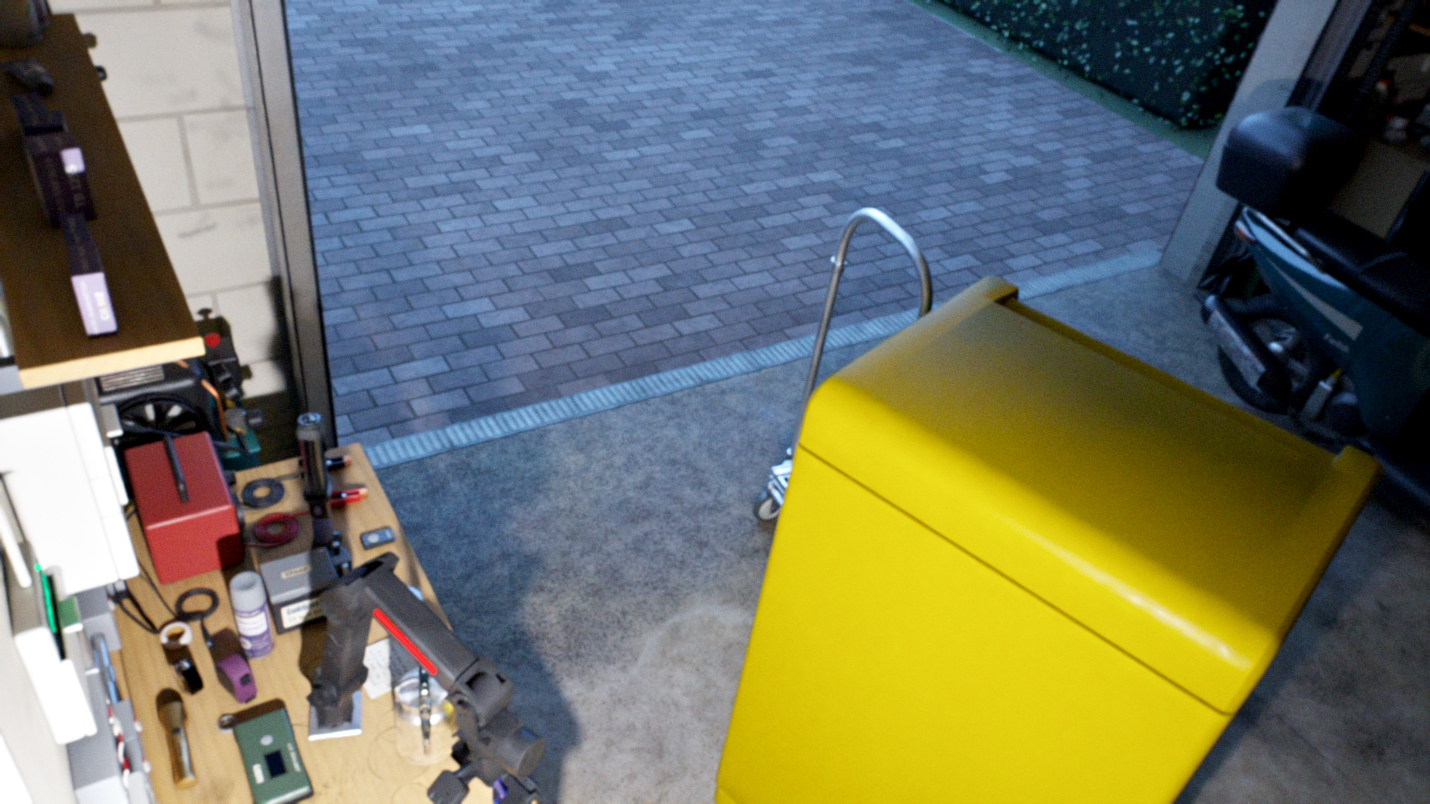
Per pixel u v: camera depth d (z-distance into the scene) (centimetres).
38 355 100.3
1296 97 452.3
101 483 123.0
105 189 124.6
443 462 353.3
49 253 113.3
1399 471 369.2
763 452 376.6
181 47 224.0
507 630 302.2
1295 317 391.1
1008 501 172.8
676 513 347.1
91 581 130.1
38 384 99.8
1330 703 317.6
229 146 240.7
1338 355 380.3
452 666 149.1
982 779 198.4
